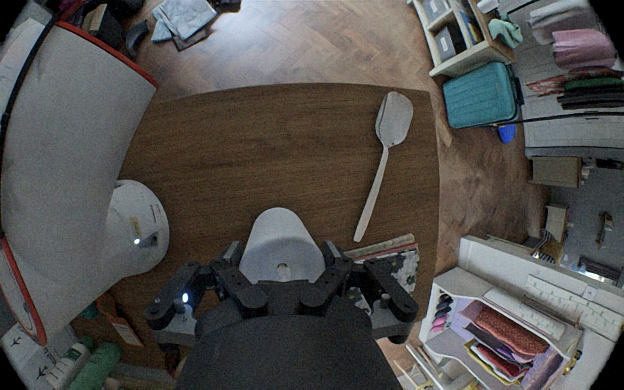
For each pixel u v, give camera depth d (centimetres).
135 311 23.4
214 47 82.3
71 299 7.0
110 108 7.4
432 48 98.8
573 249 141.8
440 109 115.3
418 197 31.3
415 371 149.7
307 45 92.4
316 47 93.5
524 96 133.8
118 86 7.1
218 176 24.4
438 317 128.6
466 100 92.4
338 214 28.5
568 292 39.1
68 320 6.3
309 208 27.5
